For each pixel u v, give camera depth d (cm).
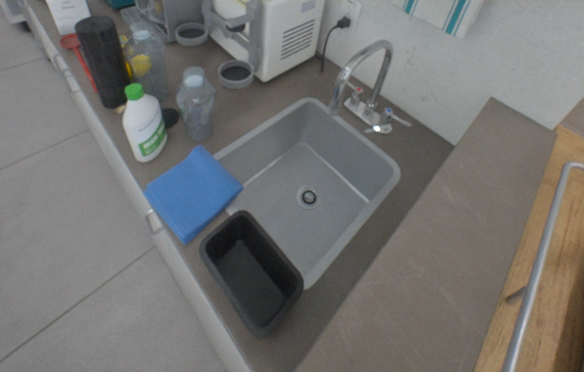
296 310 53.0
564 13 59.2
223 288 47.3
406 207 70.2
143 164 70.2
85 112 140.9
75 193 148.6
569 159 67.0
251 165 87.2
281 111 87.8
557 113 66.0
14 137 167.1
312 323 51.9
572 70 61.5
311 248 78.5
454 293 40.9
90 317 114.9
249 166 86.6
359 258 60.7
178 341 112.9
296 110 90.3
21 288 118.8
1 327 109.9
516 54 67.5
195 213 62.3
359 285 40.2
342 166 93.6
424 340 36.7
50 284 120.9
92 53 70.1
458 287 41.5
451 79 80.4
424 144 85.2
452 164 57.2
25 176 151.8
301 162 97.7
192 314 119.3
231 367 86.5
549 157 61.7
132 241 135.9
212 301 52.5
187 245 58.6
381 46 66.9
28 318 112.5
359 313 37.9
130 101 63.2
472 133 64.0
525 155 61.1
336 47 105.9
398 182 74.9
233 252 58.3
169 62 98.0
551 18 60.9
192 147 75.2
